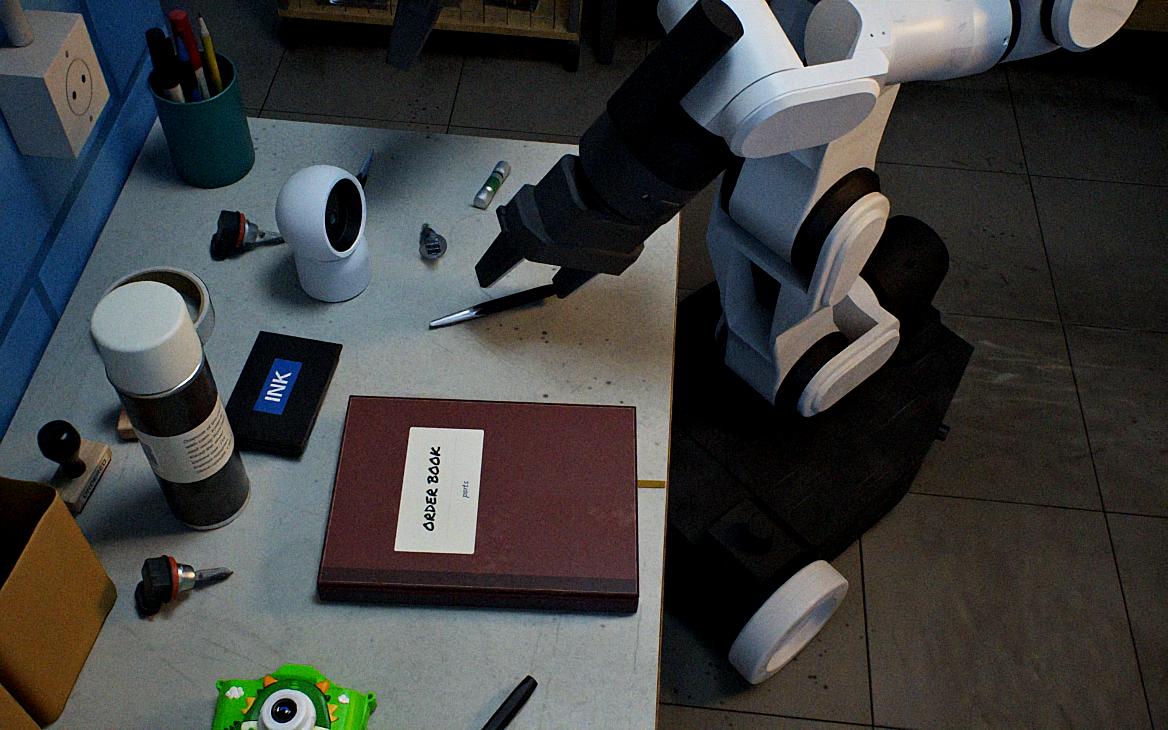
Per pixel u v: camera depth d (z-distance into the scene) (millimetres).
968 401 1994
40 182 880
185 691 735
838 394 1664
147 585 749
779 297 1436
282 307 935
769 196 1339
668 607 1743
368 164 1030
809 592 1540
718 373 1804
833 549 1704
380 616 770
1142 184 2345
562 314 936
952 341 1853
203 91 994
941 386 1797
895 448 1723
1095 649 1715
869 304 1675
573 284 916
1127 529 1843
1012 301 2139
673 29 699
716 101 720
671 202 787
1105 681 1684
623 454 829
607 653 757
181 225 990
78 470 808
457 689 740
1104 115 2474
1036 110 2480
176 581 750
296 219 866
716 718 1638
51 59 797
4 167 825
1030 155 2390
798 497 1667
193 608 771
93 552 732
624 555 778
